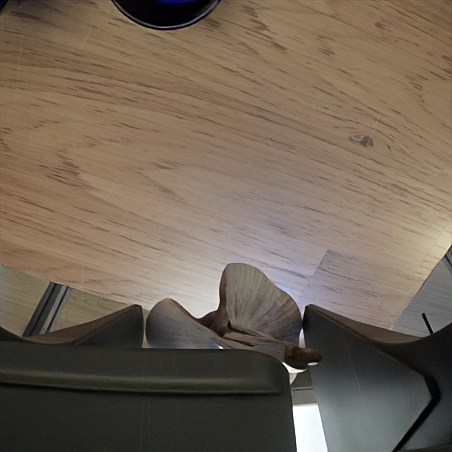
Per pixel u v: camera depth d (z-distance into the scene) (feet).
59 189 0.829
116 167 0.800
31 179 0.818
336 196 0.820
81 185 0.823
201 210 0.846
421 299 4.166
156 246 0.895
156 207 0.845
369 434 0.285
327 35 0.661
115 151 0.783
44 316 2.744
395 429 0.242
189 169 0.799
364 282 0.932
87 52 0.685
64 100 0.731
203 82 0.711
